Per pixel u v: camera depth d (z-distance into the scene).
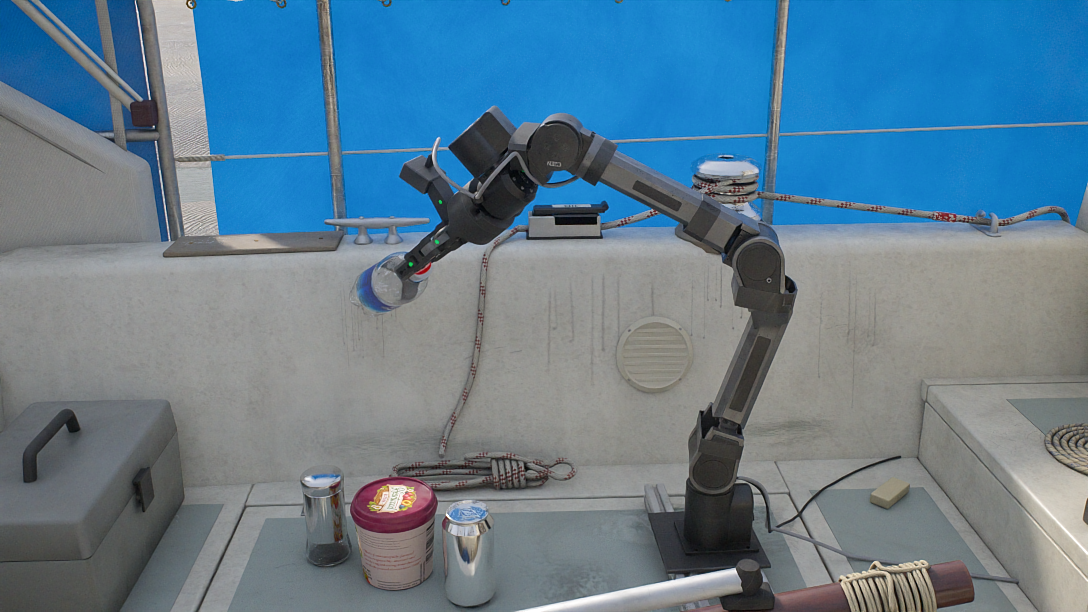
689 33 1.798
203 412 1.542
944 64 1.893
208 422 1.546
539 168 1.166
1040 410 1.508
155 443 1.397
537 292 1.569
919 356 1.615
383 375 1.567
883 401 1.624
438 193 1.252
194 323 1.520
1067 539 1.200
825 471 1.598
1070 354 1.627
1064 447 1.384
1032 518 1.284
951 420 1.514
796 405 1.618
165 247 1.570
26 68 1.570
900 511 1.483
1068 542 1.198
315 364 1.551
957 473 1.496
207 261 1.516
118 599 1.261
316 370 1.553
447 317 1.565
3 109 1.507
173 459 1.467
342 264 1.534
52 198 1.569
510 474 1.536
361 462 1.584
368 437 1.579
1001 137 1.962
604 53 1.777
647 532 1.433
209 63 1.655
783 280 1.172
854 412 1.625
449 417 1.590
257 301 1.526
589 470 1.603
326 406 1.564
